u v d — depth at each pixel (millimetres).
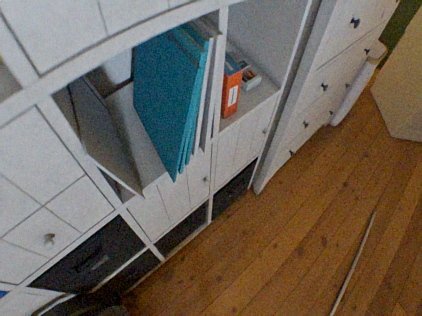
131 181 499
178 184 677
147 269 1063
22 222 336
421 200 1368
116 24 255
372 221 1278
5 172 261
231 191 1117
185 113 429
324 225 1294
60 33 215
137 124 656
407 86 1478
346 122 1718
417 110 1388
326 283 1130
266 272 1171
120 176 436
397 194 1393
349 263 1177
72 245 485
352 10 577
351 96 1425
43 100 246
